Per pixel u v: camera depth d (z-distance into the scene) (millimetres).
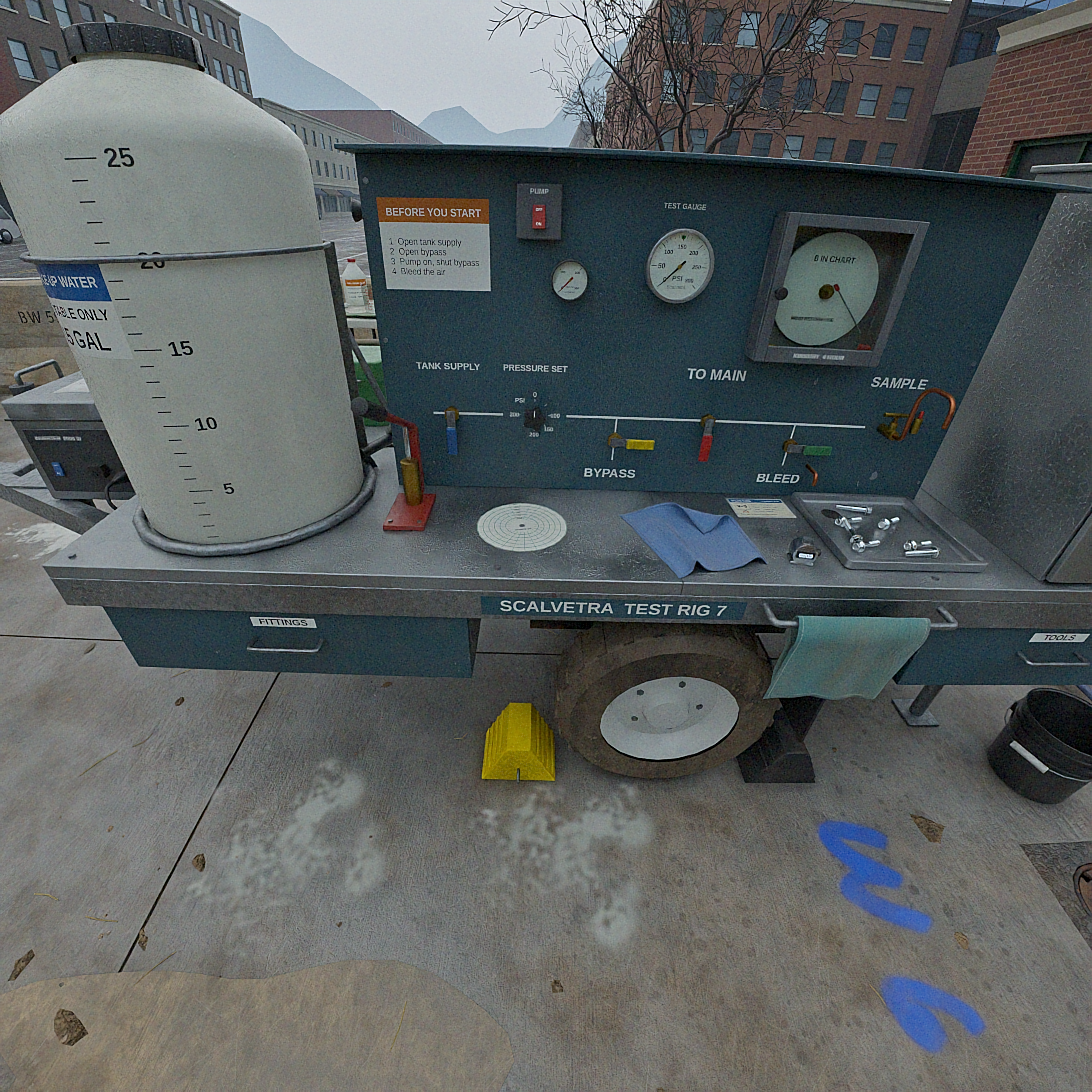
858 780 1356
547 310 971
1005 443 1016
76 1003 906
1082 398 858
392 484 1192
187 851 1157
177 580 914
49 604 1852
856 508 1122
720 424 1099
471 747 1420
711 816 1270
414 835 1213
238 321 770
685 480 1178
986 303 948
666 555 973
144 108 611
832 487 1185
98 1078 821
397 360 1027
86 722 1435
